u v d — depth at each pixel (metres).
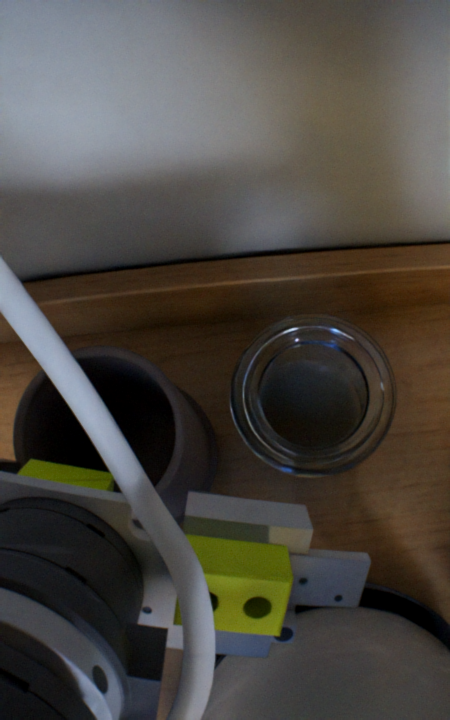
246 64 0.182
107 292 0.320
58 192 0.250
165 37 0.167
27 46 0.162
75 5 0.148
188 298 0.331
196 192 0.262
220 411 0.357
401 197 0.274
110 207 0.267
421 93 0.198
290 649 0.230
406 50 0.175
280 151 0.234
